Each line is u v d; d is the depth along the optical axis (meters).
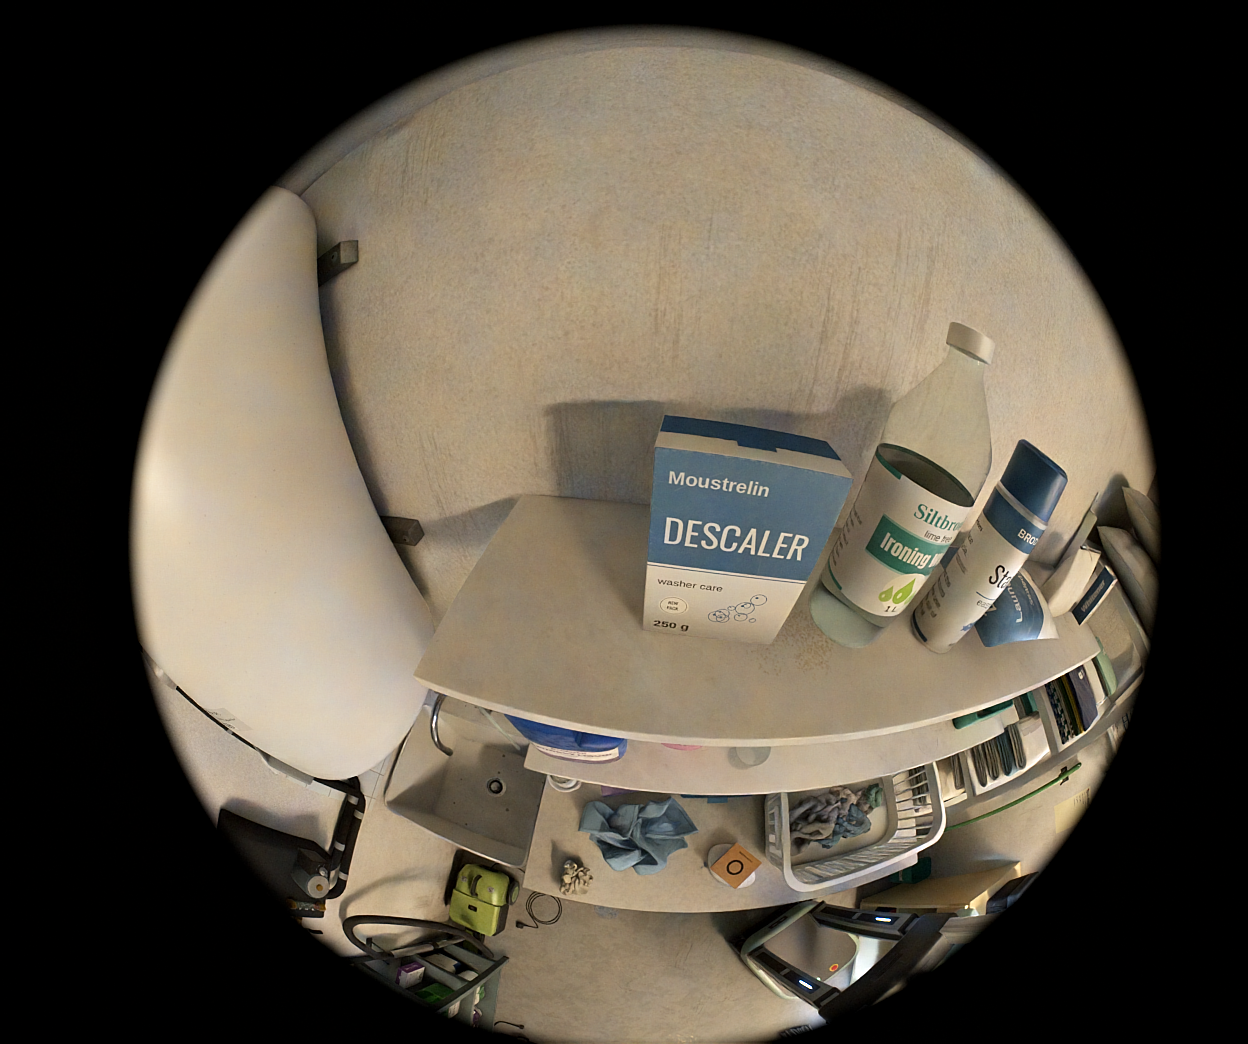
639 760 0.469
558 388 0.318
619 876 0.548
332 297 0.217
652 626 0.256
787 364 0.274
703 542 0.193
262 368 0.104
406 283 0.229
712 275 0.229
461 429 0.358
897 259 0.169
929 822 0.853
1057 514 0.274
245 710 0.111
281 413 0.141
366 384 0.313
